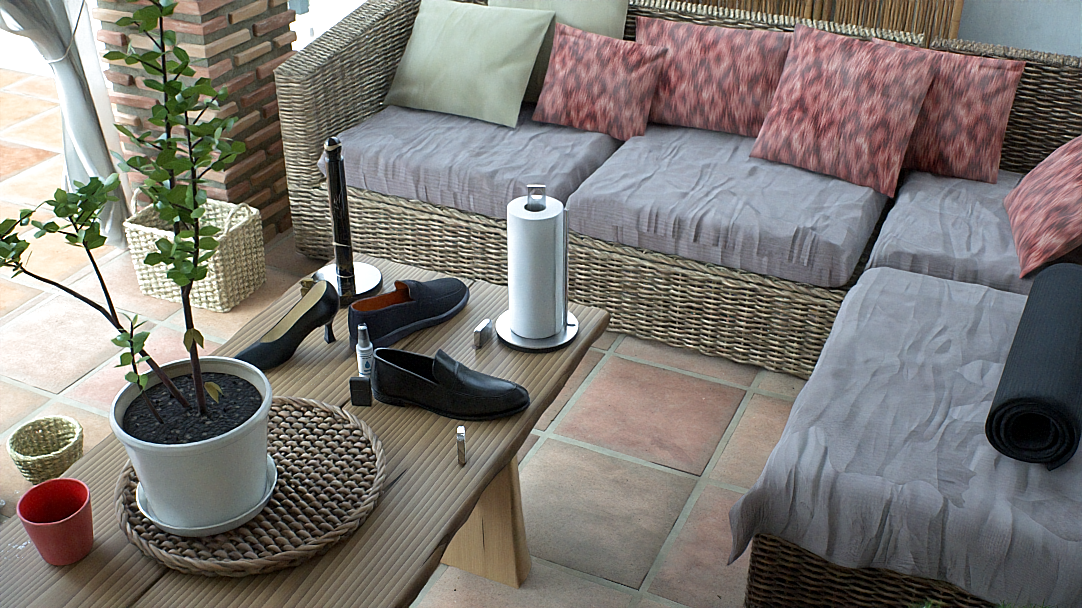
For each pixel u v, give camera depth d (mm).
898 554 2028
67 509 1728
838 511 2040
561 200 3158
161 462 1623
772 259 2902
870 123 3076
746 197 3062
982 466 2056
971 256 2758
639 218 3021
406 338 2239
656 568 2448
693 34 3388
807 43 3221
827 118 3130
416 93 3581
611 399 2991
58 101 4924
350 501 1795
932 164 3176
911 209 2994
